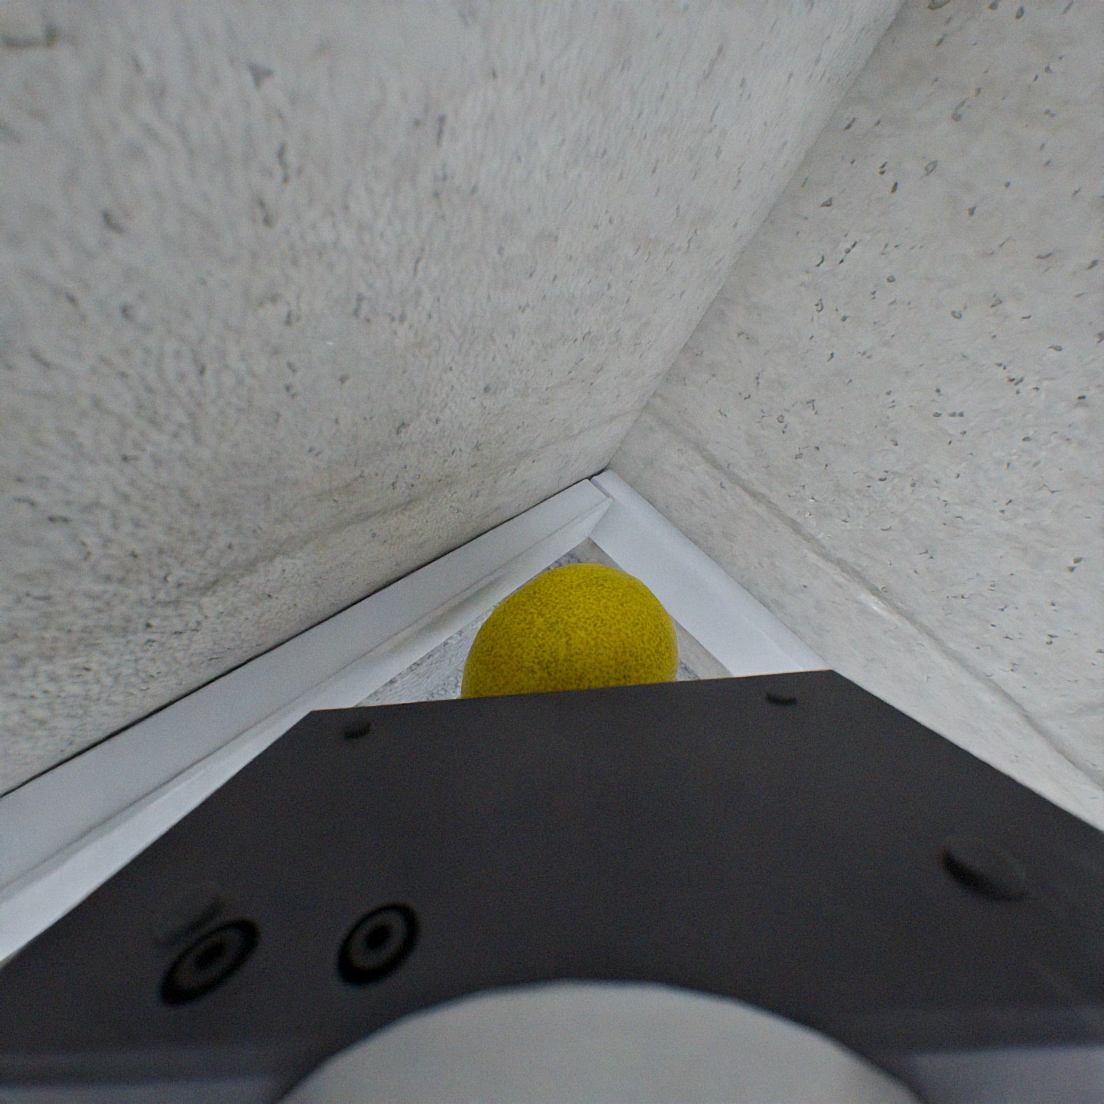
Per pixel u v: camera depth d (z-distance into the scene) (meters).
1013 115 0.129
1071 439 0.150
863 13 0.121
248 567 0.104
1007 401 0.156
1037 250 0.137
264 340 0.068
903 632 0.213
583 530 0.258
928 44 0.133
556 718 0.085
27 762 0.098
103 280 0.050
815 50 0.117
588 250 0.110
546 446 0.185
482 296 0.095
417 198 0.069
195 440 0.072
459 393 0.114
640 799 0.060
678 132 0.102
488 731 0.083
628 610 0.137
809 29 0.109
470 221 0.079
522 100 0.070
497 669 0.129
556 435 0.184
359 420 0.095
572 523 0.231
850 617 0.226
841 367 0.182
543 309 0.114
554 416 0.168
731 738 0.073
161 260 0.053
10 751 0.092
